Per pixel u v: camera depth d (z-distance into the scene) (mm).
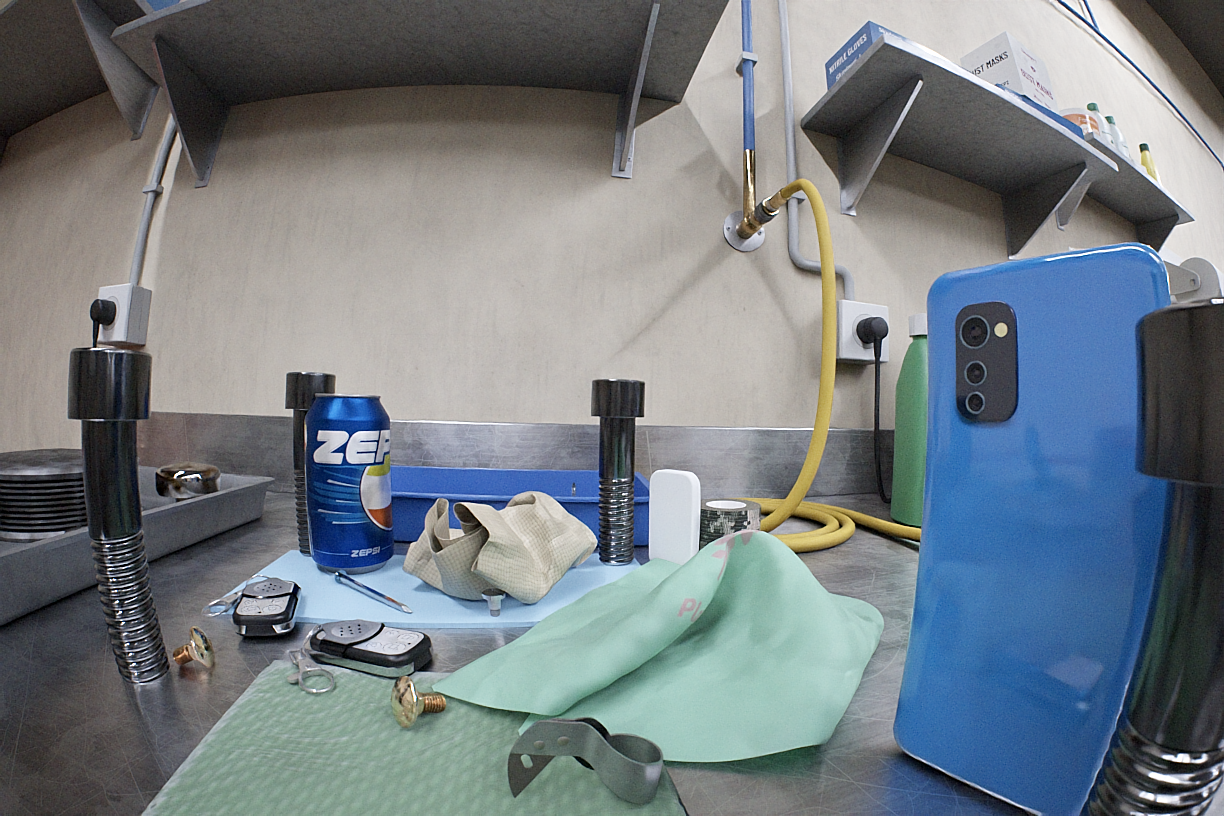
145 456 421
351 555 263
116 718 72
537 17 445
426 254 559
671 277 648
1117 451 91
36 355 333
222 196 462
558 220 606
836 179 719
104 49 235
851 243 725
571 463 600
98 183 367
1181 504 53
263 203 485
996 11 875
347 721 129
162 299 437
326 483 257
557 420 609
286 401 279
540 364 603
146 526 197
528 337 598
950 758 120
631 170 628
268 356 498
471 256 576
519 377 595
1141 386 61
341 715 131
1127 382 89
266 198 486
